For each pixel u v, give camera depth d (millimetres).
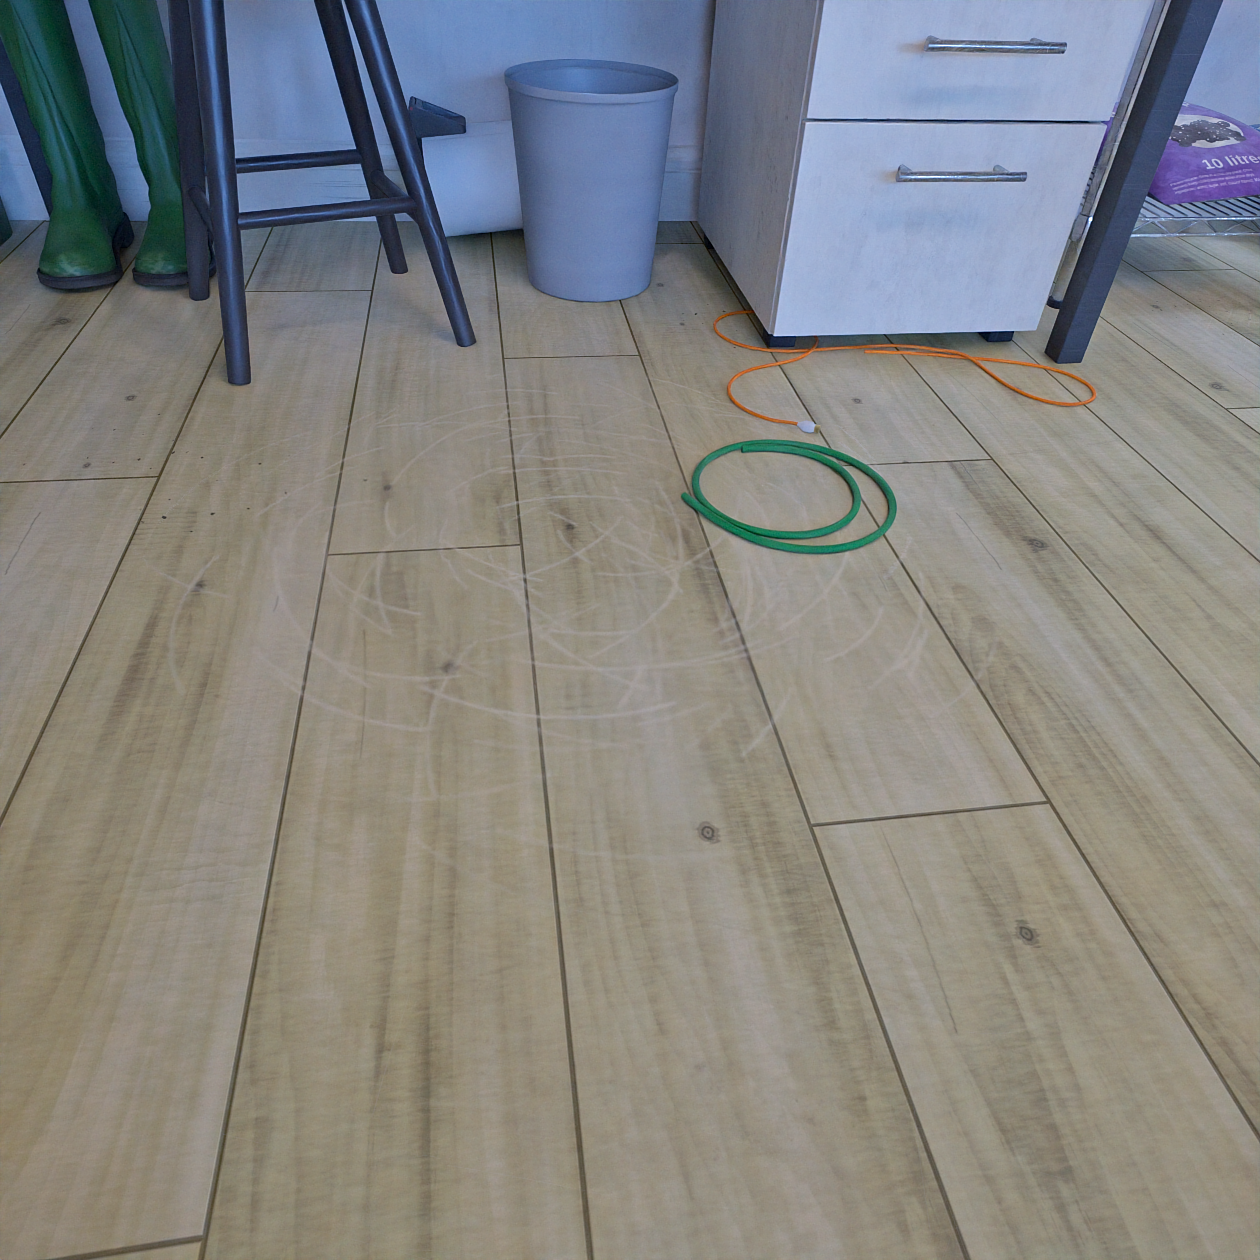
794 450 1082
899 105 1097
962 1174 498
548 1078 527
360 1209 474
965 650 830
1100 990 584
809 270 1213
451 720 737
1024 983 585
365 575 876
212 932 588
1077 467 1093
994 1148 509
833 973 584
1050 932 614
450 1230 468
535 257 1411
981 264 1244
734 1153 501
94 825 646
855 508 987
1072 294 1272
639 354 1284
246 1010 550
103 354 1210
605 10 1527
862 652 822
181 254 1372
